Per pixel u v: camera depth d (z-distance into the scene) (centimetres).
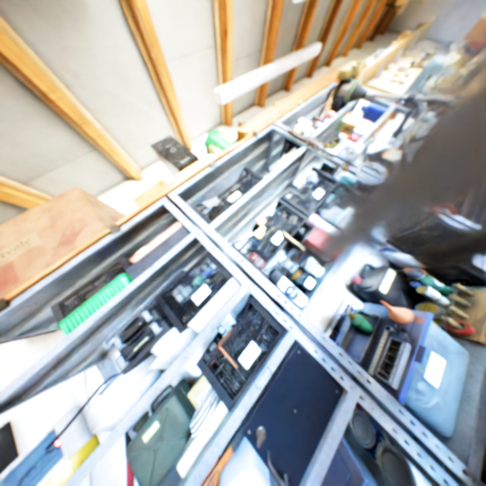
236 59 117.8
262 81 131.2
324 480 39.7
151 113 101.0
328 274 51.0
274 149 111.9
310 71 197.2
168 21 77.2
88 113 77.7
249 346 44.2
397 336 49.6
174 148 76.3
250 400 37.5
